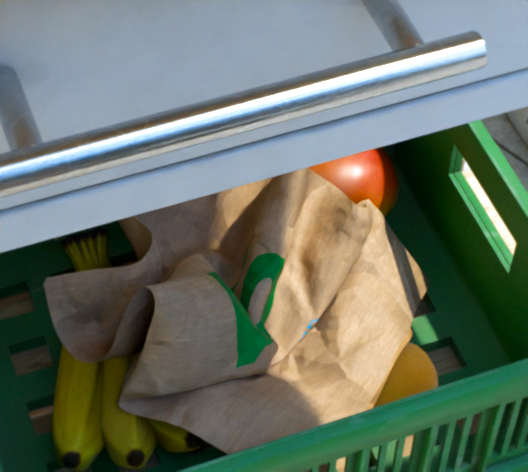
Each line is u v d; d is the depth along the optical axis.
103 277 0.864
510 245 1.030
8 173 0.397
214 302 0.849
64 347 0.916
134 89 0.451
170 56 0.446
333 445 0.776
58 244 1.009
